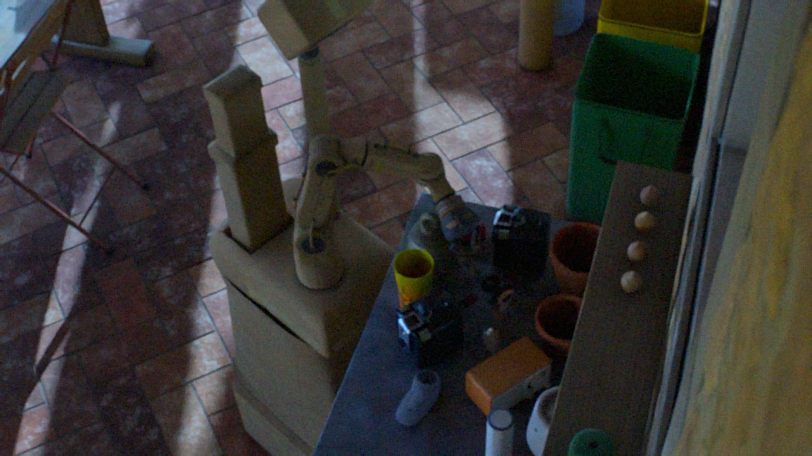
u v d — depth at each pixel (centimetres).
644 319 194.3
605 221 210.1
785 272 54.7
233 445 307.9
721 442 70.9
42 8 323.3
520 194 365.8
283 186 269.3
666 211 210.9
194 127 395.8
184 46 427.4
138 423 314.1
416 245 226.7
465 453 203.5
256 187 244.7
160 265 353.4
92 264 355.1
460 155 379.2
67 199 375.4
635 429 179.6
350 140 220.0
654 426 190.2
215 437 310.1
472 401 210.9
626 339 191.7
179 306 341.8
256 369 283.2
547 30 392.7
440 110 394.8
